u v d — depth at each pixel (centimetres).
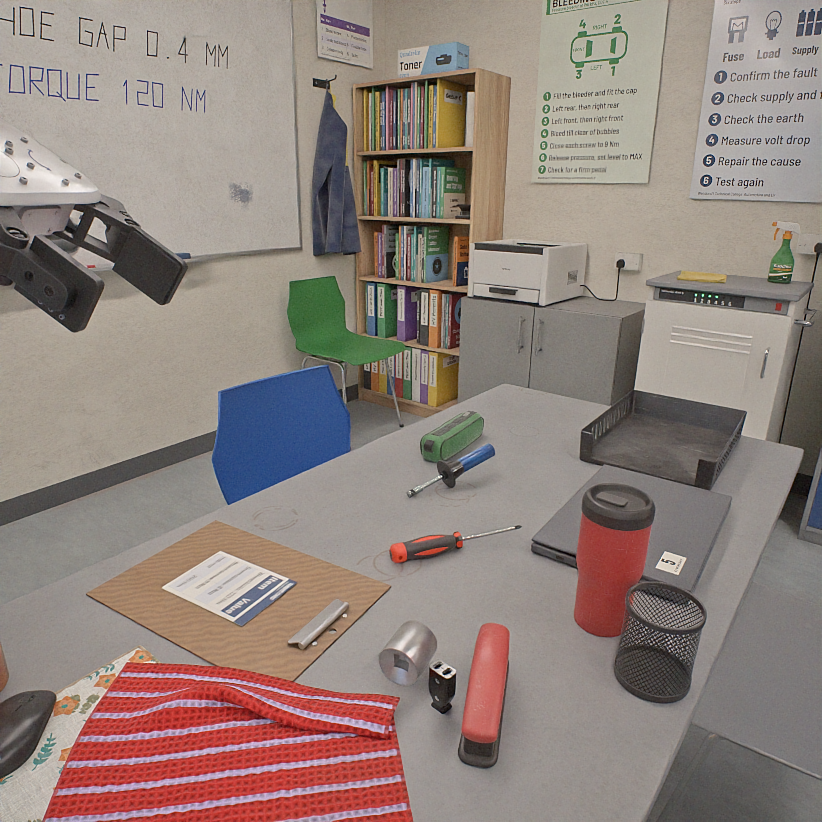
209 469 286.4
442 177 308.3
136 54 233.6
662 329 228.6
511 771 55.4
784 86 229.3
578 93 279.0
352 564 87.1
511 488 110.1
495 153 301.8
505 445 129.1
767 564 214.8
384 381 367.2
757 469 118.4
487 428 138.3
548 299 272.9
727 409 133.9
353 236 325.2
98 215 35.7
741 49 234.8
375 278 349.5
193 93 255.9
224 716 60.5
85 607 76.9
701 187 257.6
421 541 87.8
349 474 115.1
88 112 225.0
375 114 322.9
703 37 242.8
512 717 61.4
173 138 253.7
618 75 266.0
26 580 201.6
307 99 305.1
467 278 324.6
